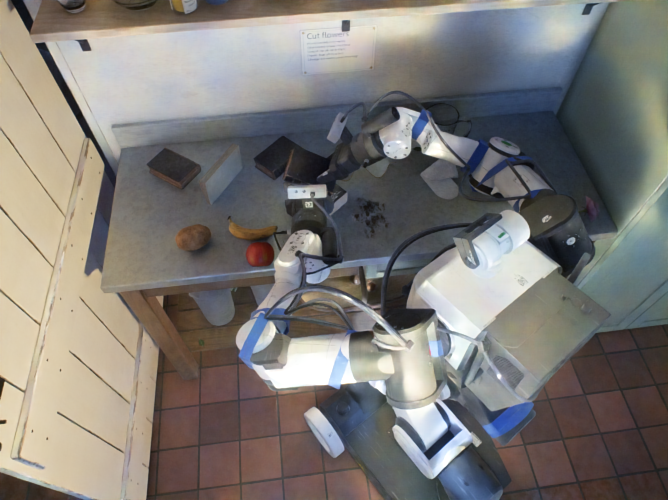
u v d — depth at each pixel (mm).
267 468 1941
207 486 1905
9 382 1097
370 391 1918
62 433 1300
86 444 1430
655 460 1959
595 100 1602
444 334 906
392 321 890
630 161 1468
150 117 1623
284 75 1556
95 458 1478
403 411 1685
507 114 1790
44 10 1189
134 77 1493
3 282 1104
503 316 887
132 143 1677
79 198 1480
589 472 1935
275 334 946
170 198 1570
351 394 1911
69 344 1337
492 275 931
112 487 1579
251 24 1183
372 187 1598
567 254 1036
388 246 1472
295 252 1090
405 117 1225
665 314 2149
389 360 860
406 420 1711
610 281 1797
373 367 867
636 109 1419
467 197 1134
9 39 1214
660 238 1579
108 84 1501
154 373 2106
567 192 1589
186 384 2124
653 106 1352
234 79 1544
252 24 1184
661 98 1320
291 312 1016
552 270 941
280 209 1547
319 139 1716
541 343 856
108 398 1613
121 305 1801
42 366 1192
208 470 1936
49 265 1313
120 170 1635
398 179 1617
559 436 2010
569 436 2010
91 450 1457
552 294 910
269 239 1485
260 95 1607
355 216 1533
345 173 1330
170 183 1601
